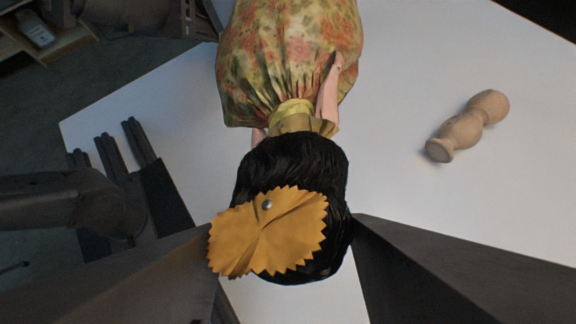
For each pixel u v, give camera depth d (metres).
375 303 0.076
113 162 0.563
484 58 0.600
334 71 0.144
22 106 1.914
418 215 0.471
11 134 1.808
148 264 0.056
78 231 0.497
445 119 0.546
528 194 0.463
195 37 0.382
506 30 0.627
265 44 0.149
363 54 0.649
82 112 0.680
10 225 0.296
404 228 0.073
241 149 0.574
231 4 0.425
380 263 0.068
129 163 0.594
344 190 0.113
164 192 0.511
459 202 0.472
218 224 0.089
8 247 1.445
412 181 0.498
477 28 0.640
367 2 0.728
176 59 0.723
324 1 0.147
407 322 0.053
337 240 0.092
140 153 0.566
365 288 0.087
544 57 0.581
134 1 0.290
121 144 0.620
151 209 0.499
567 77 0.553
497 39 0.619
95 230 0.386
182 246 0.071
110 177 0.548
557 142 0.497
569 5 1.701
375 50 0.650
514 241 0.435
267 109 0.151
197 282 0.080
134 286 0.050
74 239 1.418
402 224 0.079
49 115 1.842
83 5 0.259
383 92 0.593
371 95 0.594
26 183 0.318
